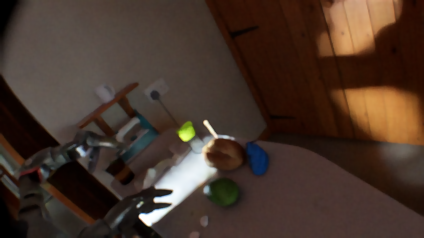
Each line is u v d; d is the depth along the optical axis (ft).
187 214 1.919
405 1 3.019
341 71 4.457
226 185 1.701
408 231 1.081
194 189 2.143
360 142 5.337
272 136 7.059
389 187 4.140
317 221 1.374
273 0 4.257
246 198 1.777
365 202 1.325
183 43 4.848
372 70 4.061
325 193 1.504
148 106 4.365
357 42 3.883
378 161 4.703
